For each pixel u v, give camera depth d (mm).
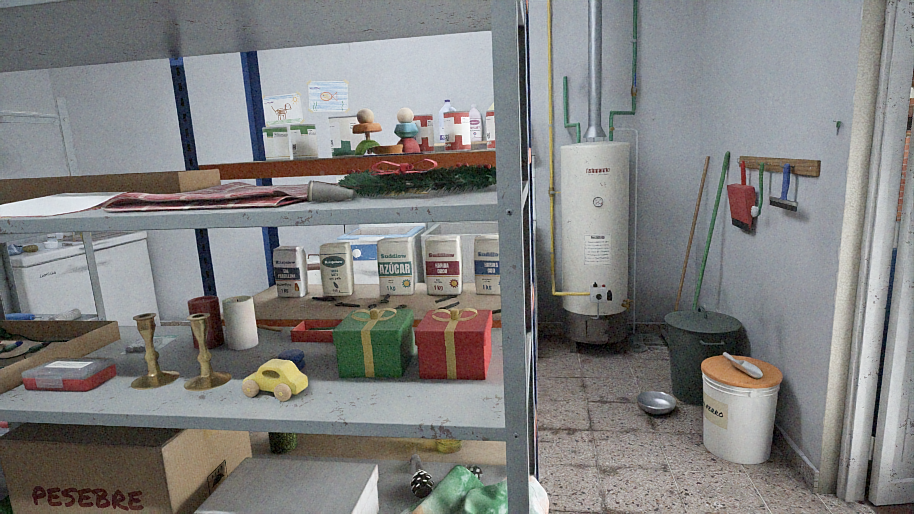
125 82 4024
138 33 1041
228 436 1294
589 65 3235
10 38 1029
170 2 849
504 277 795
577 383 3088
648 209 3617
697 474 2203
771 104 2395
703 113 3402
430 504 1200
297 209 831
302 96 3833
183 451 1135
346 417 905
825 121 1942
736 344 2886
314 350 1222
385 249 1597
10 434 1151
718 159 3128
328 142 3872
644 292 3735
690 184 3542
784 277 2295
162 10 892
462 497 1248
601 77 3256
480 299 1535
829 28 1904
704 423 2385
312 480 1167
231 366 1153
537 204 3727
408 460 1494
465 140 1471
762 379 2205
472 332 1002
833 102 1887
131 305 4036
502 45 729
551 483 2192
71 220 895
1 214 958
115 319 3883
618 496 2092
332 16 986
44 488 1140
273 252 1652
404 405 937
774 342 2407
